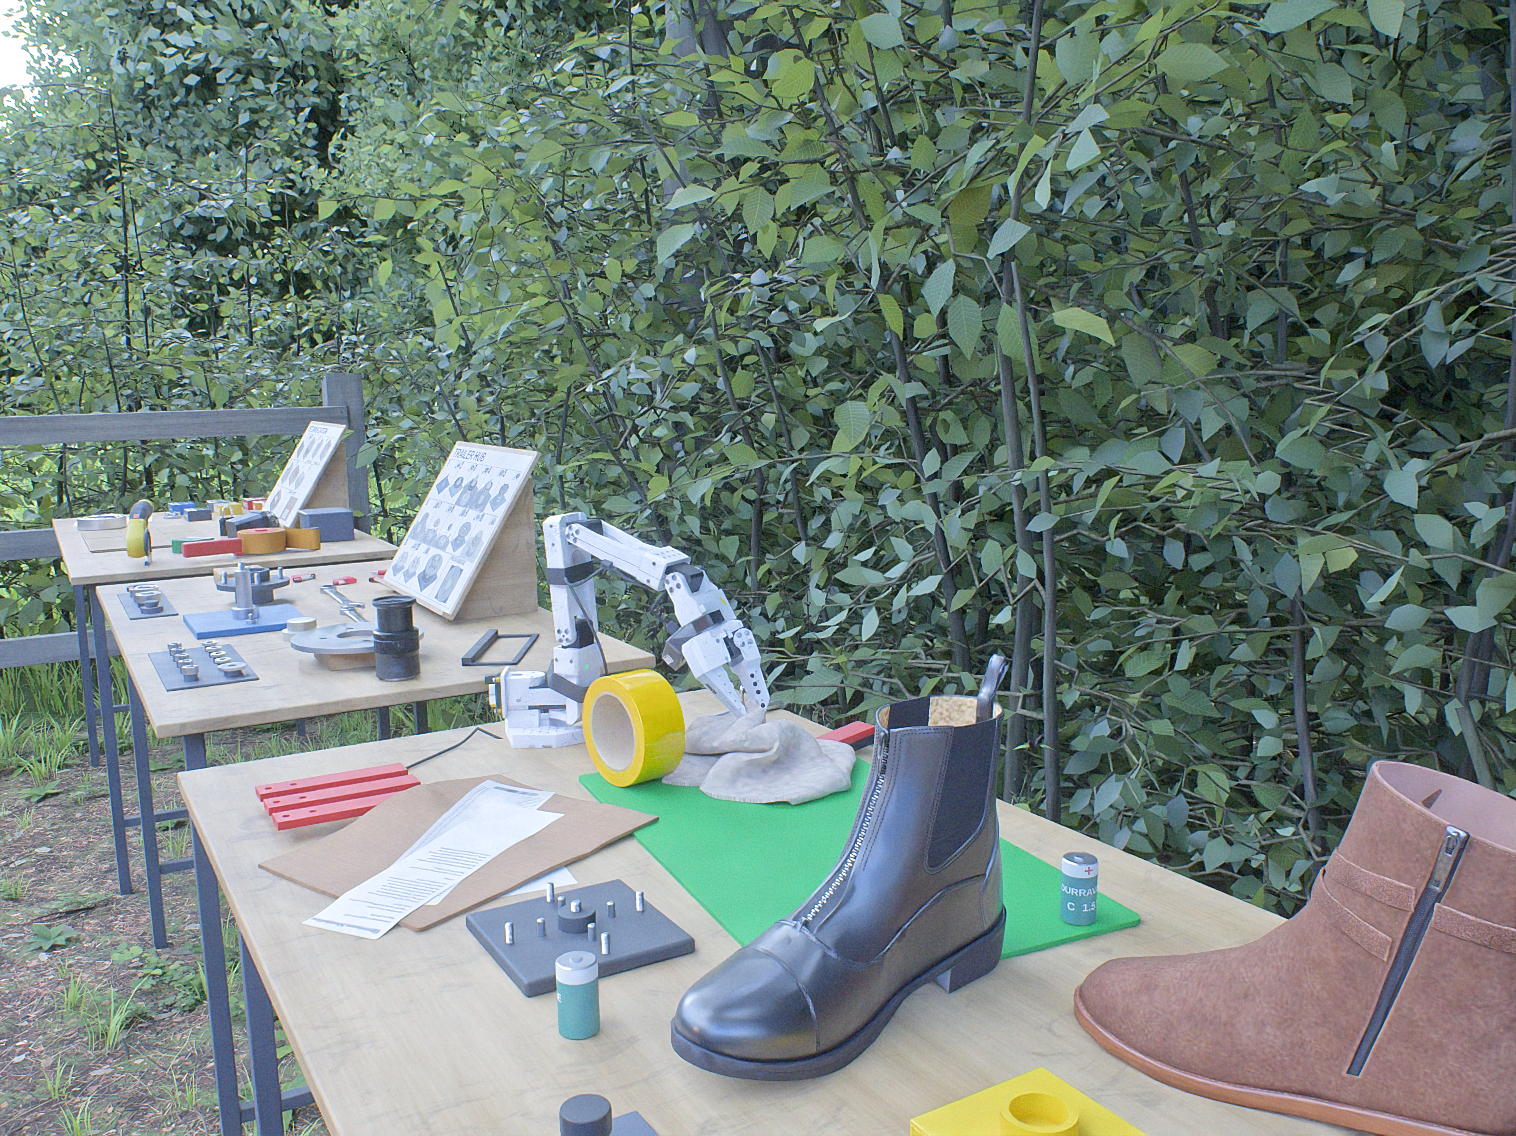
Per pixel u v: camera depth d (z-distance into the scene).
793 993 0.736
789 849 1.087
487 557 2.143
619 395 2.484
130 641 1.990
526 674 1.434
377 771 1.263
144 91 17.154
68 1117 1.977
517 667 1.787
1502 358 2.246
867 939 0.776
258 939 0.930
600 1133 0.644
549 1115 0.706
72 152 16.426
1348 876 0.660
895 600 2.099
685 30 4.304
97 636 2.753
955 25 2.587
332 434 3.409
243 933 0.965
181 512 3.816
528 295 4.019
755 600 2.821
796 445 2.643
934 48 2.482
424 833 1.123
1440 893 0.619
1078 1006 0.779
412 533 2.434
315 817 1.136
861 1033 0.764
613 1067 0.755
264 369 4.999
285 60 14.385
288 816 1.139
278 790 1.206
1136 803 1.549
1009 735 1.979
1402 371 2.478
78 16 16.924
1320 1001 0.673
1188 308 1.745
